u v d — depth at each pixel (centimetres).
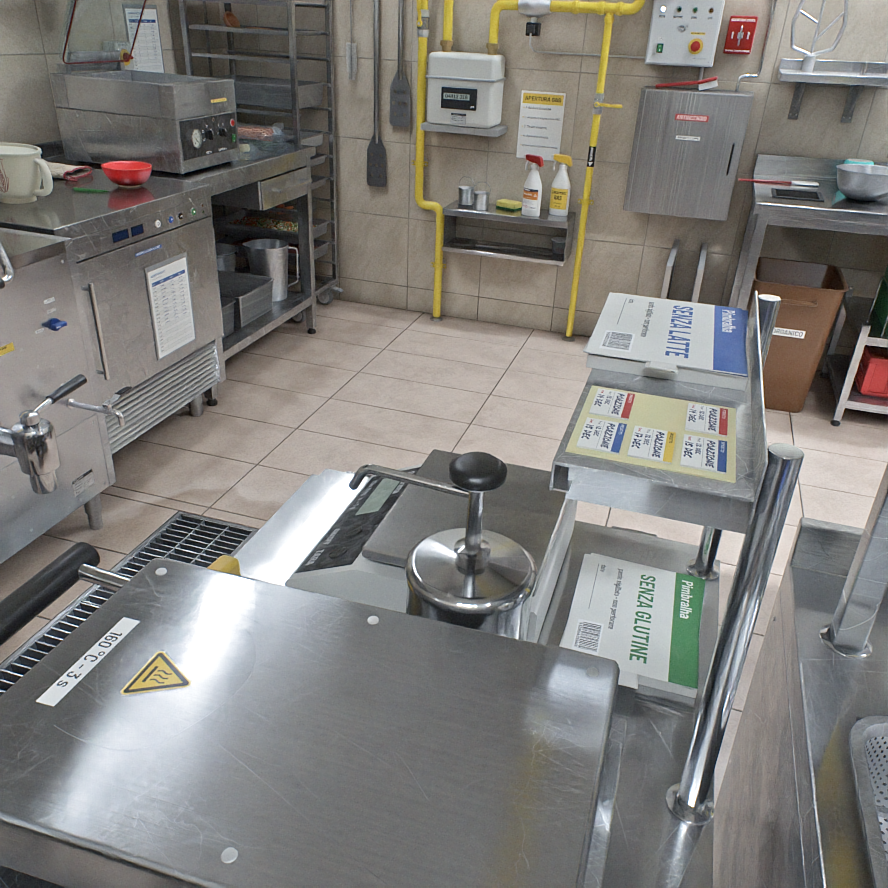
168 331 276.9
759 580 57.3
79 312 221.5
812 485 296.5
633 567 97.3
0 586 227.2
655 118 350.5
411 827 45.2
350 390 352.4
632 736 76.5
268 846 44.1
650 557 102.0
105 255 241.6
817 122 350.9
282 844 44.2
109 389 254.0
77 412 227.8
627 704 80.0
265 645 57.9
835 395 346.5
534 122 385.5
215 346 310.5
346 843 44.3
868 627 83.5
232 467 289.7
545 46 370.1
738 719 195.4
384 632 59.4
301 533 103.3
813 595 93.5
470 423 329.6
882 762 77.7
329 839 44.5
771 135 358.2
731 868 100.3
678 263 393.9
